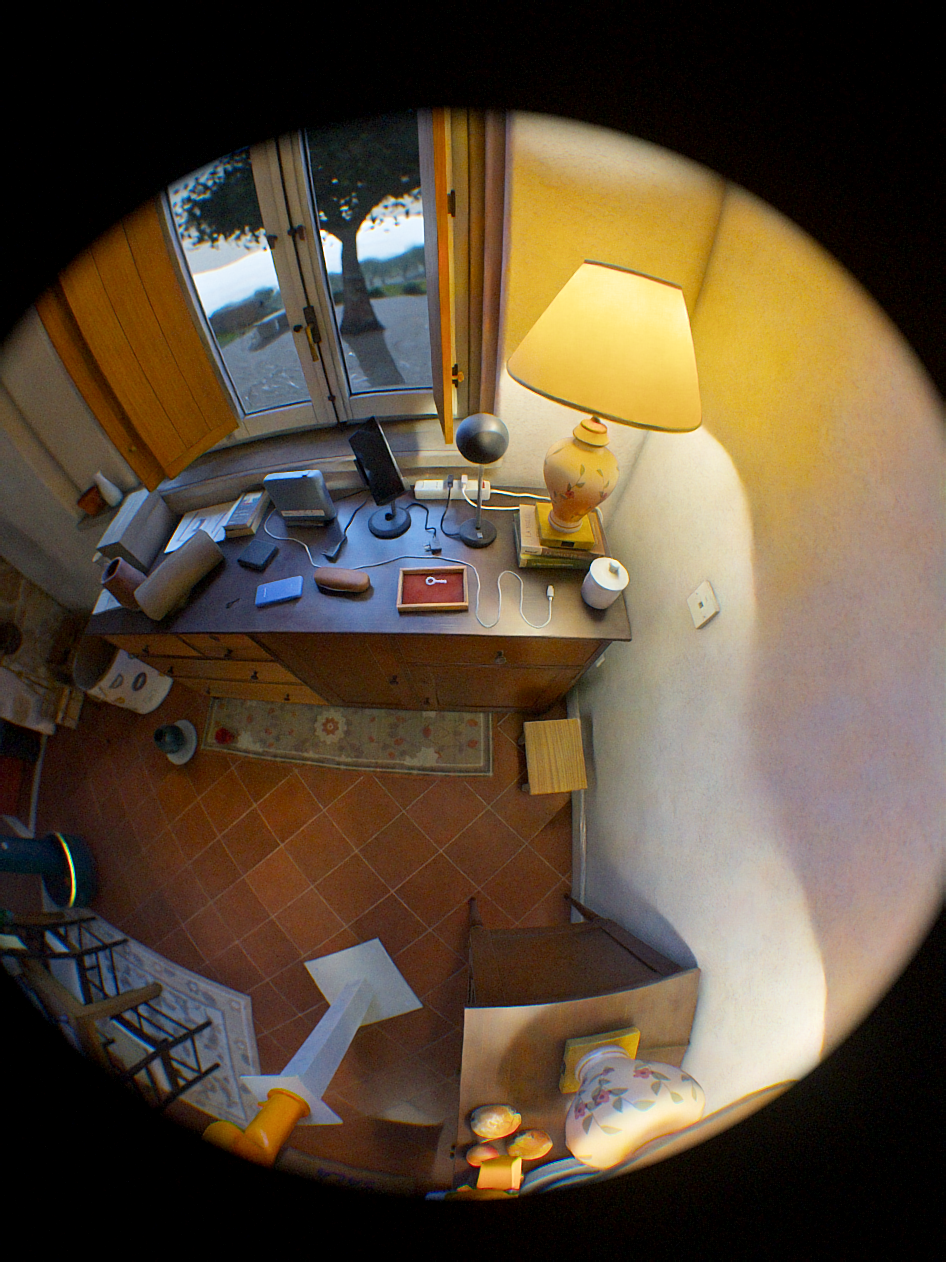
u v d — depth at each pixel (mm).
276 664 1070
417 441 940
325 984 1052
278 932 1166
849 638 272
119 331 344
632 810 902
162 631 809
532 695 1301
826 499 282
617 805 1009
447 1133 592
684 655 713
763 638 455
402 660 997
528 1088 304
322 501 870
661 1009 366
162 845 1299
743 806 460
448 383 600
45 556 1108
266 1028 895
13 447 459
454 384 852
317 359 701
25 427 474
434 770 1518
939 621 123
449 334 495
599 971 537
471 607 813
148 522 880
